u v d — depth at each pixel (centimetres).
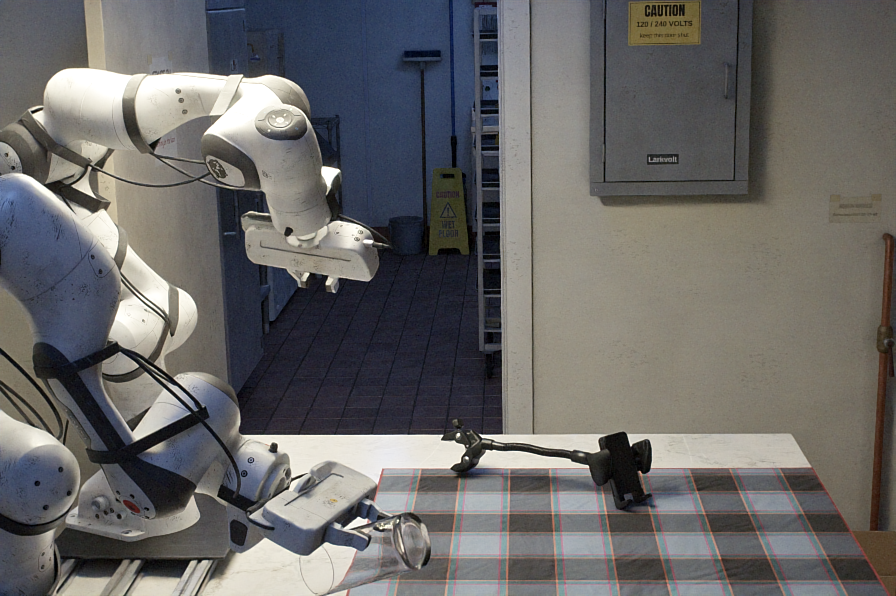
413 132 931.6
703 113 369.7
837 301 392.1
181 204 354.8
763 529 220.9
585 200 388.5
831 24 374.1
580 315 396.4
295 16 916.9
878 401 393.6
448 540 219.4
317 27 918.0
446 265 871.2
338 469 165.4
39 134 197.4
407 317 736.1
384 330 708.7
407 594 200.1
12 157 197.8
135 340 202.8
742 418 401.5
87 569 211.3
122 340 201.9
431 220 905.3
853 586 199.3
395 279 832.6
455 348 670.2
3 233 133.9
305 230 185.1
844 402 399.0
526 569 207.8
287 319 736.9
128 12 310.7
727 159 372.3
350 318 736.1
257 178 180.7
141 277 213.7
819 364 396.6
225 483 156.9
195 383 152.9
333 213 186.9
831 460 403.3
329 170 191.4
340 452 262.7
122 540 213.4
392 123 930.8
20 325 404.8
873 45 374.9
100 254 141.0
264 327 706.8
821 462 403.6
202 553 207.8
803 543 215.0
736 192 375.0
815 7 373.2
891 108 378.6
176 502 147.8
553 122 383.8
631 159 373.4
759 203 386.5
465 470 247.3
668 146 372.2
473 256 898.5
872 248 388.0
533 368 400.8
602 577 204.4
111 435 143.3
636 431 403.9
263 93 185.8
